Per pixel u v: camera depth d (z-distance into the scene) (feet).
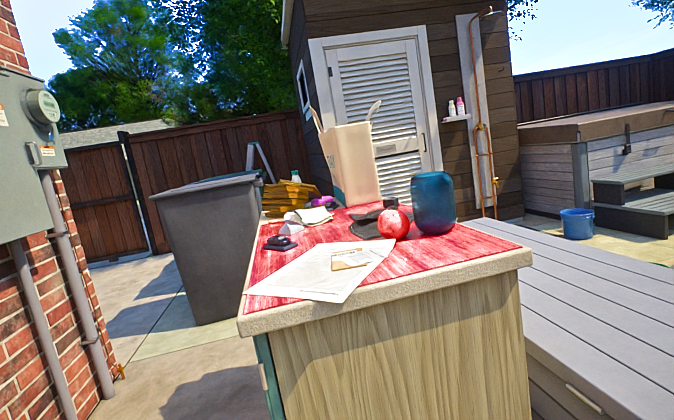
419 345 2.057
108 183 16.124
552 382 2.645
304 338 1.920
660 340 2.485
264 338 1.889
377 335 1.999
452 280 1.970
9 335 4.556
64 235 5.725
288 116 17.361
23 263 4.792
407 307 2.012
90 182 15.982
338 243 2.765
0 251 4.678
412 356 2.058
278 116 17.273
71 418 5.140
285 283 2.137
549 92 19.903
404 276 1.954
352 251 2.512
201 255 8.111
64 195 6.309
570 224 9.641
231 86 64.843
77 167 15.810
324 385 1.977
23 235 4.470
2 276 4.630
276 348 1.898
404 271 2.006
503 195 12.001
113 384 6.576
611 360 2.377
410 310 2.018
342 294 1.843
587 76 20.221
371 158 4.313
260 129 17.240
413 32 10.716
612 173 10.622
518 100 19.664
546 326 2.878
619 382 2.181
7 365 4.435
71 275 5.781
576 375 2.326
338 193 5.028
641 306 2.923
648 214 8.905
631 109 12.496
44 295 5.327
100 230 16.328
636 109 11.996
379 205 4.162
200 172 17.039
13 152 4.584
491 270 2.008
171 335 8.188
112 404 5.977
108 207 16.249
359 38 10.442
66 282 5.891
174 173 16.779
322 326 1.931
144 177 16.553
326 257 2.511
